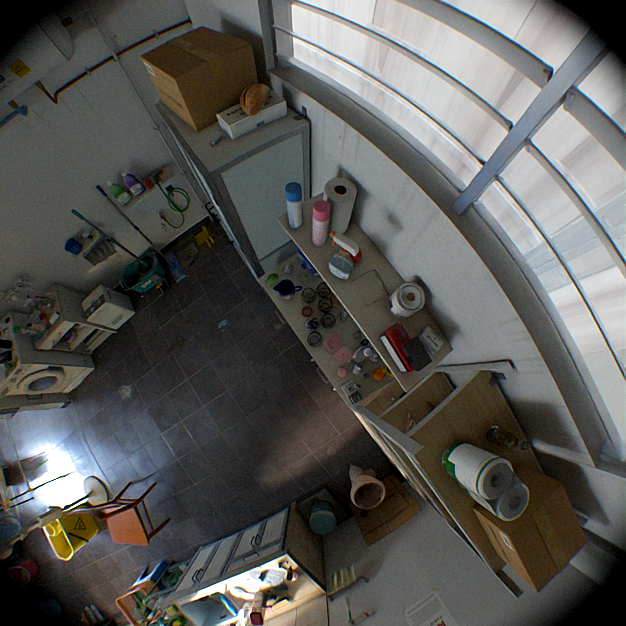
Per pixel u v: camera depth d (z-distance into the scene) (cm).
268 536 157.8
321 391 228.1
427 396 107.7
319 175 104.7
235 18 61.1
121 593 169.9
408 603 81.4
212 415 223.2
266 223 125.0
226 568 131.6
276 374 231.4
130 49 81.5
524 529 44.8
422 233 72.2
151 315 243.2
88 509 127.7
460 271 66.5
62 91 76.6
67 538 149.6
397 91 46.1
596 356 131.3
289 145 85.2
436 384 108.7
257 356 234.8
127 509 152.9
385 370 135.3
